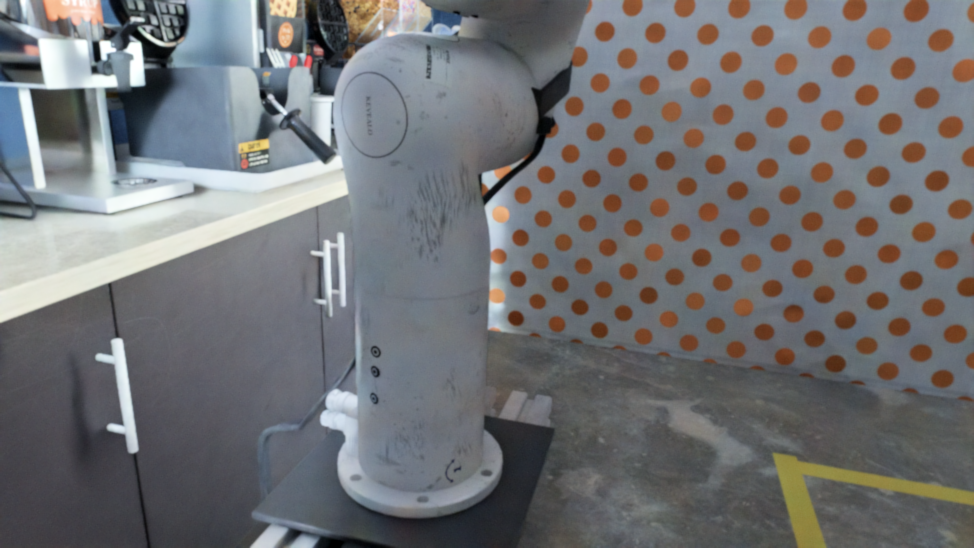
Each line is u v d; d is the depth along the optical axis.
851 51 0.674
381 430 0.450
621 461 0.601
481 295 0.438
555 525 0.515
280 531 0.439
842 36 0.672
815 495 0.564
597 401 0.707
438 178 0.385
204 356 0.971
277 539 0.431
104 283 0.750
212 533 1.044
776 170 0.727
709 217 0.762
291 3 1.627
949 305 0.718
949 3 0.639
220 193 1.106
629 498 0.550
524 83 0.443
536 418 0.590
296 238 1.174
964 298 0.711
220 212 0.977
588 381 0.751
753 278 0.768
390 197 0.392
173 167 1.126
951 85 0.659
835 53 0.679
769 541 0.506
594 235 0.806
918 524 0.532
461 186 0.393
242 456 1.097
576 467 0.590
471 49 0.406
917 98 0.670
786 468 0.600
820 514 0.540
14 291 0.645
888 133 0.686
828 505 0.551
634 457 0.608
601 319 0.835
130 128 1.185
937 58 0.655
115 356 0.768
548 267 0.835
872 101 0.682
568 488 0.560
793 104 0.703
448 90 0.370
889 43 0.663
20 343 0.685
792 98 0.702
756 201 0.742
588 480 0.572
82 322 0.756
